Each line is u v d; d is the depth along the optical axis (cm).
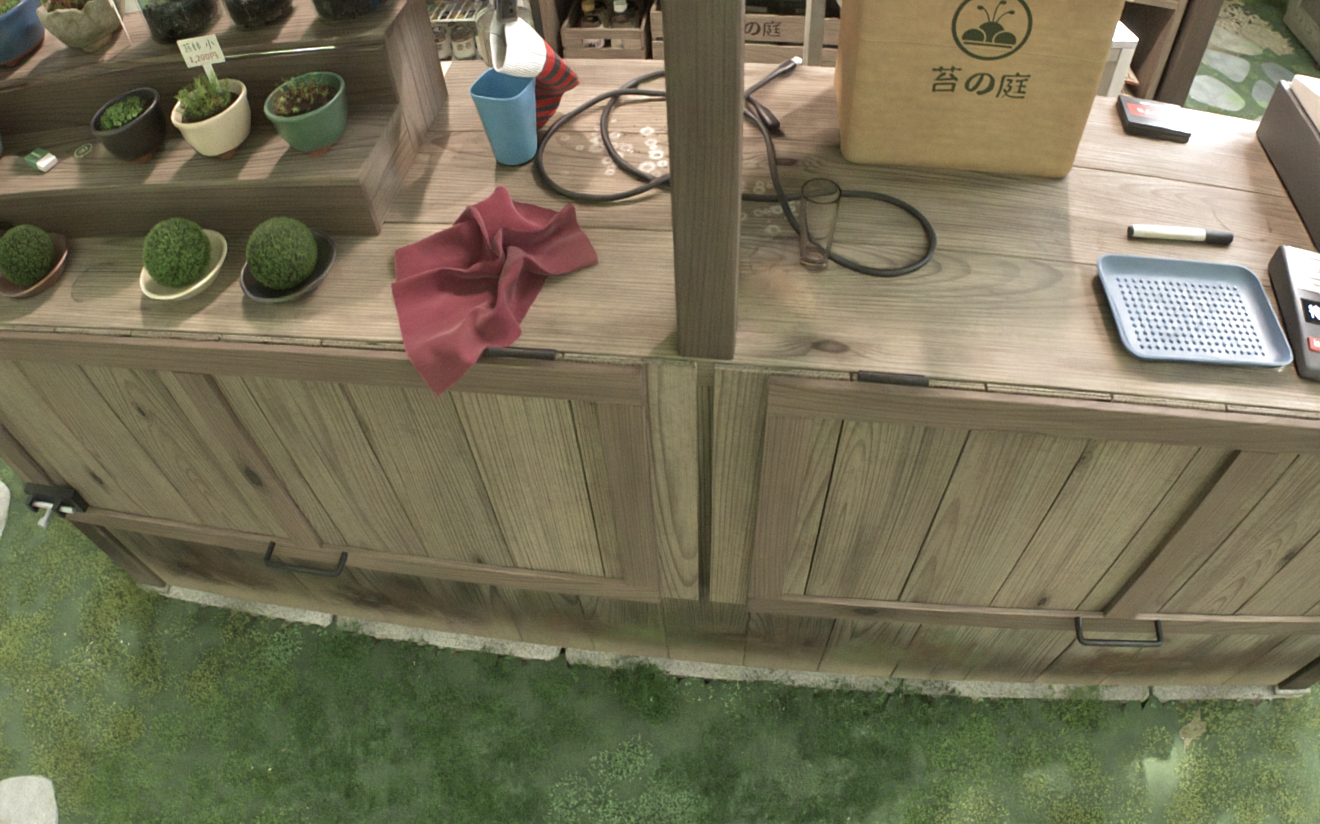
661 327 79.7
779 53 211.0
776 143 95.4
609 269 84.6
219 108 82.7
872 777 131.7
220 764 137.2
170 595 157.9
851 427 80.4
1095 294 79.5
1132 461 78.4
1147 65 194.8
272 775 135.9
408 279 83.4
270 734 140.6
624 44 214.2
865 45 80.3
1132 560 93.2
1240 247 82.9
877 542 96.4
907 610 106.8
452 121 102.1
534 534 105.6
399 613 144.2
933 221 86.5
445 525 107.1
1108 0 71.4
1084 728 132.5
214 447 100.6
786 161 93.4
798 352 77.0
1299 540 85.5
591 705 142.2
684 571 108.0
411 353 79.4
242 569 140.1
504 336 79.3
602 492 95.5
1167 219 85.8
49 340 85.4
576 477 93.8
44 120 95.8
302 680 146.6
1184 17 178.6
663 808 131.1
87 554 163.6
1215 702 132.1
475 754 137.8
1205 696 133.1
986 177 90.6
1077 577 97.6
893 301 80.1
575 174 93.9
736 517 95.9
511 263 80.9
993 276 81.5
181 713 142.9
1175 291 78.7
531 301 82.5
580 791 133.5
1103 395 72.3
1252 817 118.3
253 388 89.0
